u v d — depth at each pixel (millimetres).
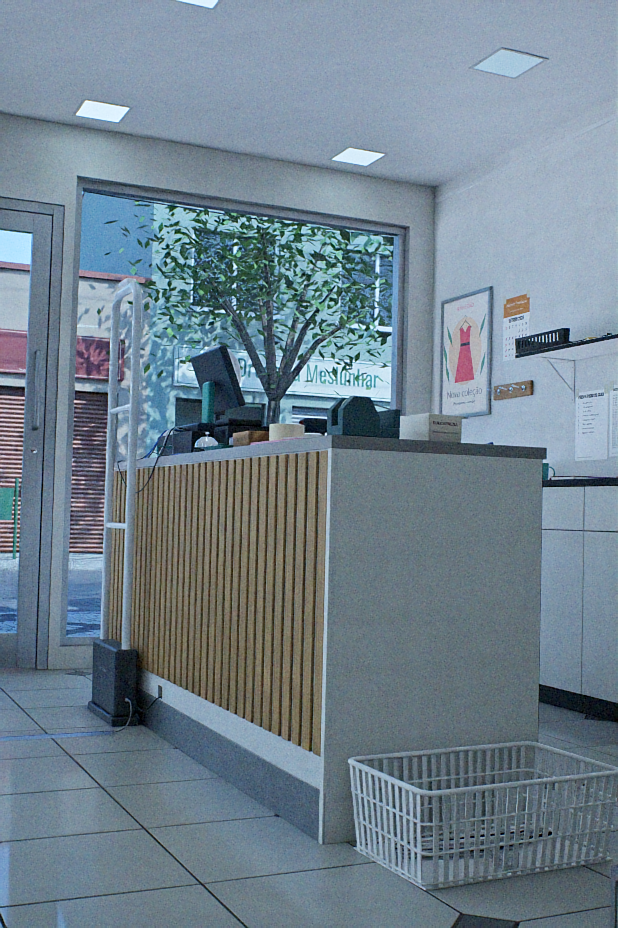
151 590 3682
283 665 2669
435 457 2573
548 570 4304
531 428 5007
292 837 2466
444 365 5707
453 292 5673
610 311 4540
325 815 2422
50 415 4991
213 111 4850
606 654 3970
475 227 5507
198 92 4632
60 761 3147
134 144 5191
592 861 2322
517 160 5177
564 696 4255
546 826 2256
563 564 4220
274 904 2036
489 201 5401
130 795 2793
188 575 3333
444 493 2580
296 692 2573
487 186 5423
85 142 5091
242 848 2375
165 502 3580
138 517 3864
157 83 4543
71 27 4024
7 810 2618
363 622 2478
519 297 5135
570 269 4794
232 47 4171
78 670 4934
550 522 4306
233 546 3013
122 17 3933
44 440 4977
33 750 3280
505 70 4312
